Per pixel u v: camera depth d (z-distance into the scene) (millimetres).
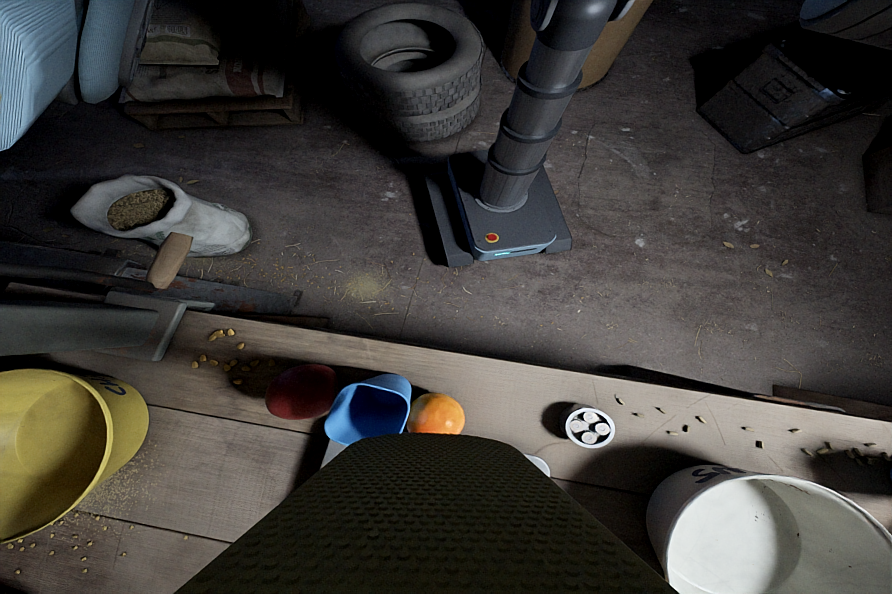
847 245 1244
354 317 1214
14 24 69
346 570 60
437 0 1650
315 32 1611
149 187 1040
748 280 1216
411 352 348
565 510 89
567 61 486
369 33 1244
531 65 521
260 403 337
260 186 1378
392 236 1300
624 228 1285
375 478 112
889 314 1170
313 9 1654
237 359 350
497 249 1025
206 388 343
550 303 1211
